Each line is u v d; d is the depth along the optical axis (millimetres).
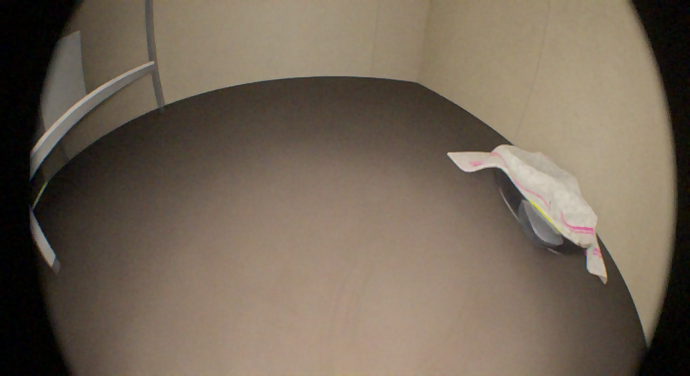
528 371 104
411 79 1073
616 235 171
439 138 476
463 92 766
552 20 260
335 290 180
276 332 143
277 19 677
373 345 145
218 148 352
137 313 102
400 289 186
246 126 433
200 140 376
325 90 708
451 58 781
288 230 227
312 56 839
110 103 417
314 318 158
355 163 344
